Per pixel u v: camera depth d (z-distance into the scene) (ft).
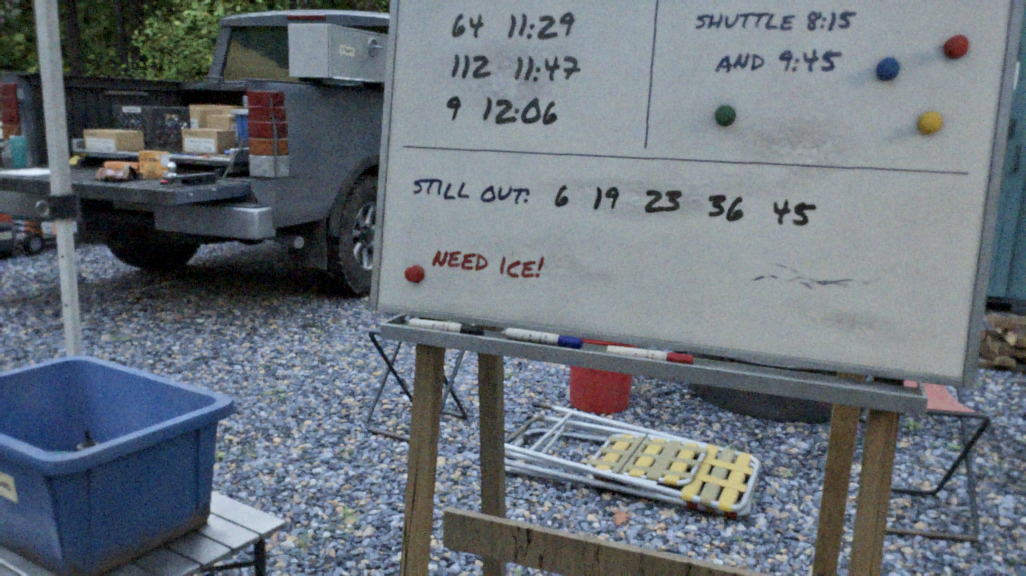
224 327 15.503
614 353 4.019
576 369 11.760
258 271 20.582
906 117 3.716
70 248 6.545
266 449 10.130
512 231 4.381
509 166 4.368
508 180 4.374
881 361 3.802
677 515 8.836
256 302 17.371
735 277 4.004
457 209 4.482
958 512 9.124
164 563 4.698
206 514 5.115
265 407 11.499
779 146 3.906
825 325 3.876
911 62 3.698
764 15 3.897
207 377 12.698
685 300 4.091
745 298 3.993
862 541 3.918
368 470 9.641
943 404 8.594
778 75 3.891
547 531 5.074
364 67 16.480
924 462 10.379
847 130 3.802
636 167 4.140
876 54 3.745
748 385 3.758
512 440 10.100
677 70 4.048
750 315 3.989
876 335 3.804
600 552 4.959
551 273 4.319
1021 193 18.168
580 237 4.257
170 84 19.970
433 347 4.631
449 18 4.442
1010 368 14.433
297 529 8.271
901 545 8.369
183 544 4.905
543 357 4.085
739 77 3.951
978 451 10.889
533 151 4.319
